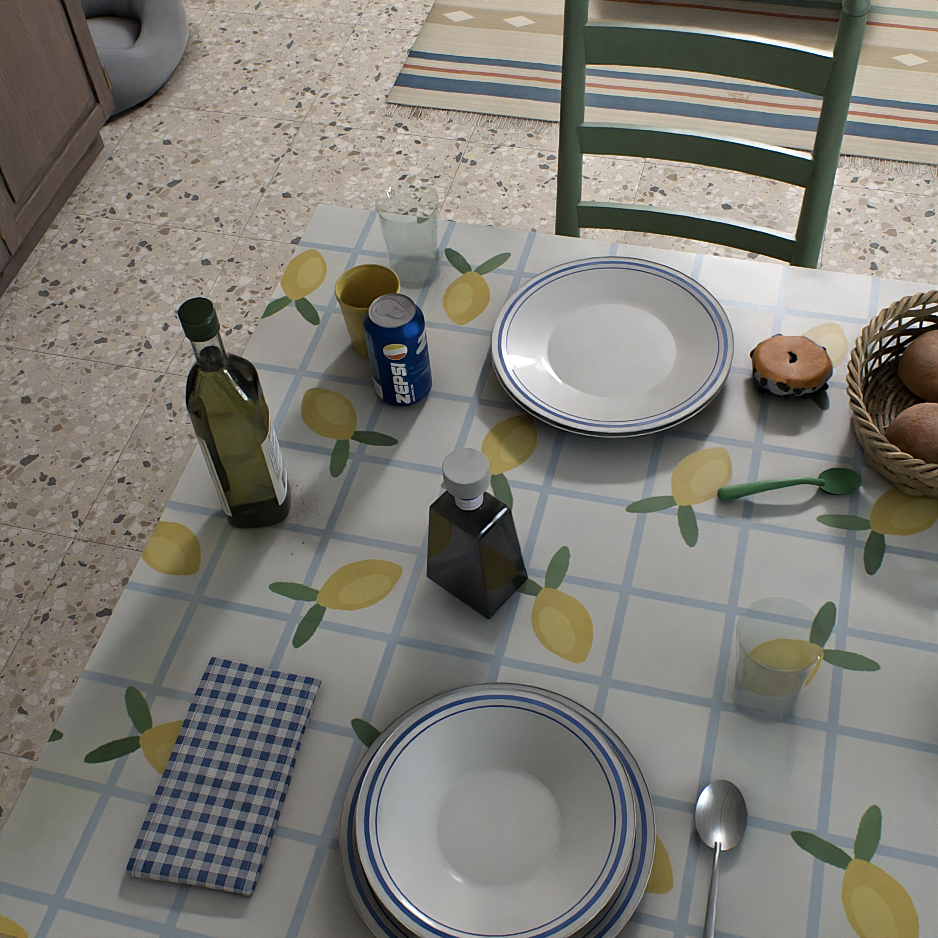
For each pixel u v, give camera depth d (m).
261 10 3.200
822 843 1.024
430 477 1.282
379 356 1.278
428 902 0.977
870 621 1.149
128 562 2.161
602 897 0.963
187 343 2.480
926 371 1.271
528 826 1.031
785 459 1.269
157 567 1.232
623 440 1.297
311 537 1.244
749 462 1.270
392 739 1.055
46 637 2.077
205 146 2.866
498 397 1.343
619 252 1.472
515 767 1.063
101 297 2.576
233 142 2.869
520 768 1.062
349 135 2.860
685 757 1.078
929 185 2.640
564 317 1.391
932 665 1.118
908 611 1.153
